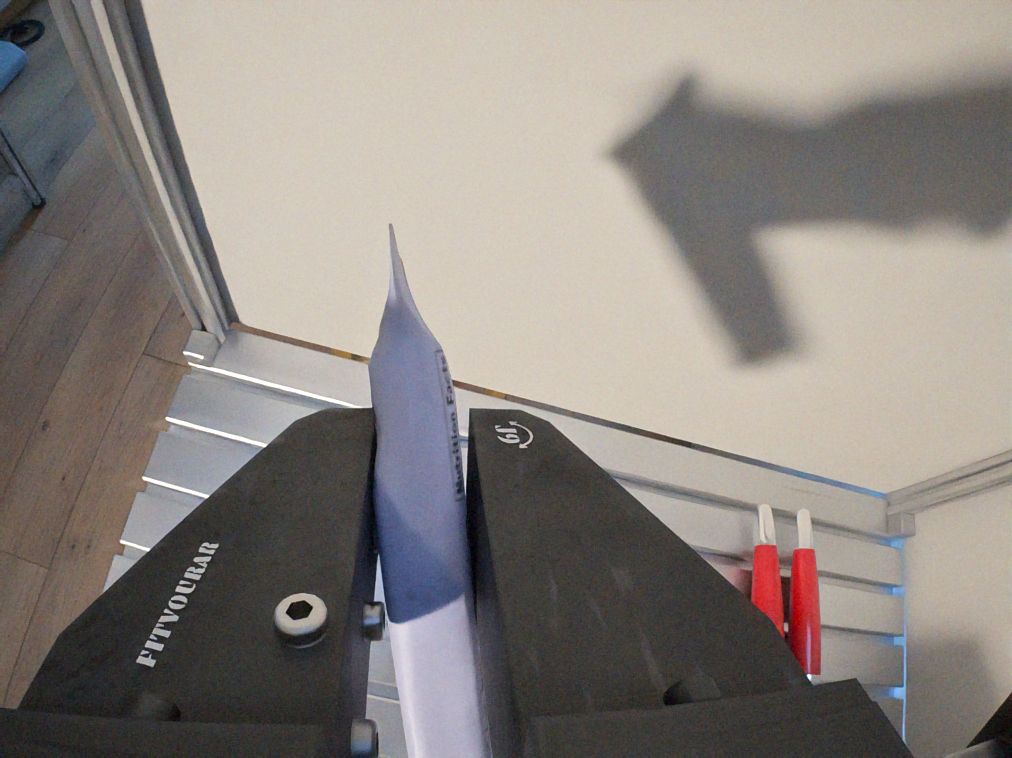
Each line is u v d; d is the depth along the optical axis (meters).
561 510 0.085
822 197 0.212
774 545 0.411
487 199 0.252
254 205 0.280
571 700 0.056
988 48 0.139
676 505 0.431
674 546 0.079
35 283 1.241
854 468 0.444
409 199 0.260
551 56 0.182
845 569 0.444
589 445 0.433
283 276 0.337
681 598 0.070
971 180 0.184
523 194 0.246
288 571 0.069
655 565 0.076
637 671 0.060
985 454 0.378
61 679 0.050
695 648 0.063
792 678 0.059
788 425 0.397
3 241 1.257
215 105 0.221
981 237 0.207
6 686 0.924
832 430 0.391
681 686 0.052
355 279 0.328
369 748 0.061
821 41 0.156
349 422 0.104
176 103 0.222
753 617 0.068
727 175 0.214
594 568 0.074
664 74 0.180
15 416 1.121
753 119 0.188
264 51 0.195
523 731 0.052
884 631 0.431
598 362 0.366
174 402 0.373
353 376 0.411
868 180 0.199
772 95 0.178
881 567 0.453
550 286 0.303
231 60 0.199
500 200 0.251
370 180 0.253
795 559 0.420
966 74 0.150
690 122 0.196
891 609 0.440
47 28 1.550
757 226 0.235
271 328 0.402
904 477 0.442
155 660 0.055
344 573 0.070
